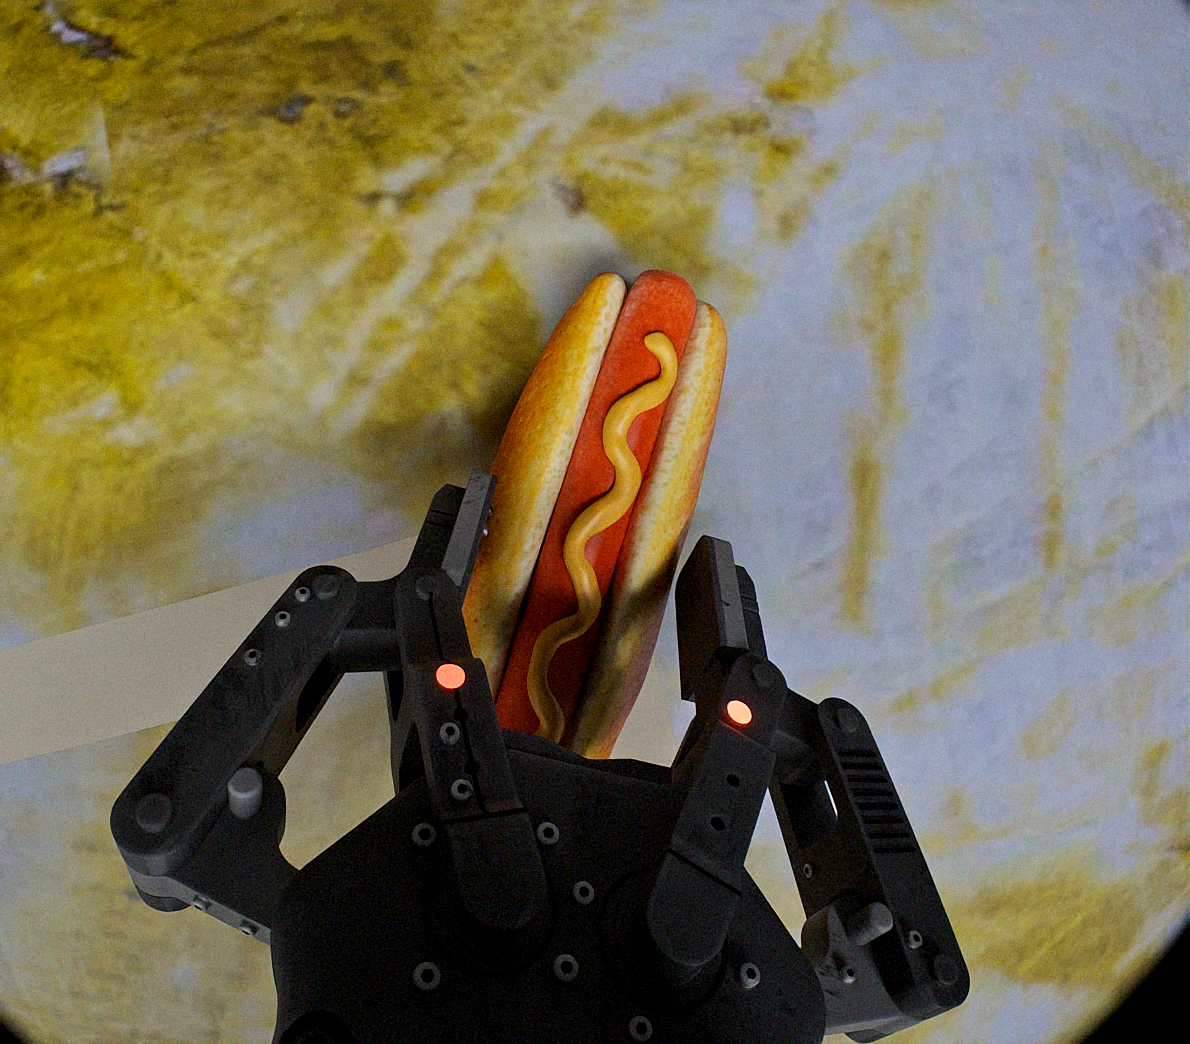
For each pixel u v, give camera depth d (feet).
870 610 0.723
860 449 0.734
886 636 0.723
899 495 0.735
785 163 0.748
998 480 0.747
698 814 0.348
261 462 0.678
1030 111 0.785
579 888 0.316
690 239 0.732
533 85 0.728
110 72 0.688
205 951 0.639
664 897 0.301
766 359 0.731
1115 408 0.768
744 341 0.730
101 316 0.672
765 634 0.712
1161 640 0.756
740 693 0.440
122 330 0.673
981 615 0.735
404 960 0.276
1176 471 0.772
